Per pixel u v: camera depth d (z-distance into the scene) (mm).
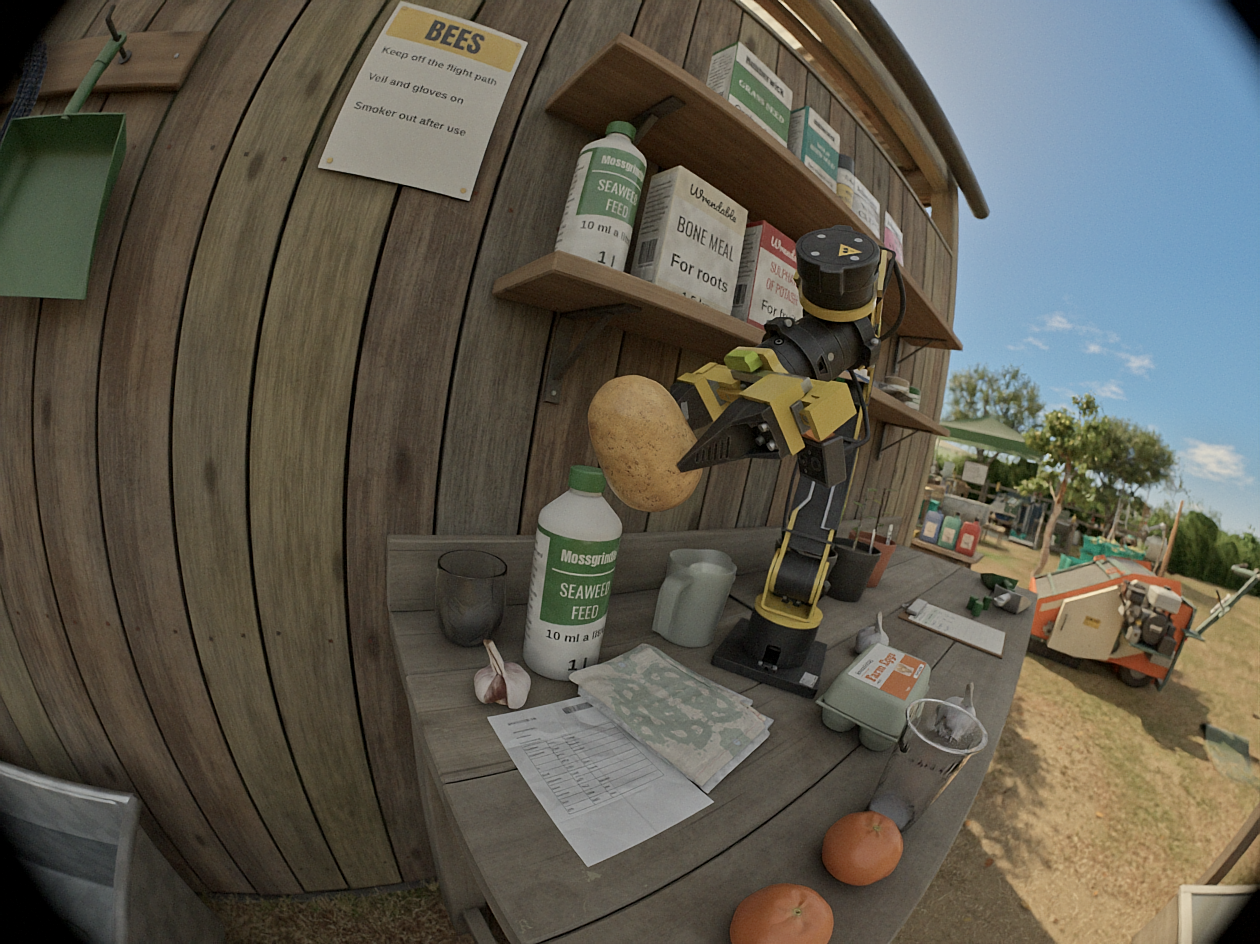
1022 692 1809
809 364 304
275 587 436
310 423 439
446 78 404
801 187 598
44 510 189
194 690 354
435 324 508
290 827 448
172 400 321
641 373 718
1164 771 774
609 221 454
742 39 663
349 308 437
